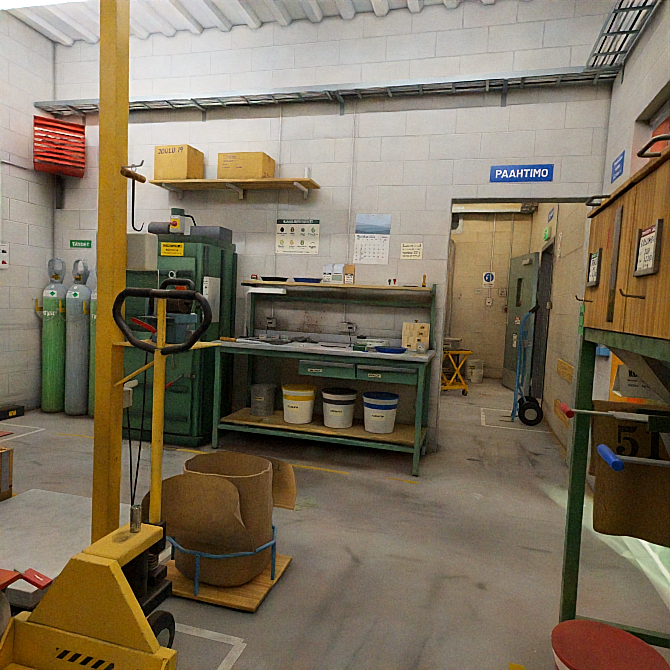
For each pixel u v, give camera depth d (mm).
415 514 2950
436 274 4154
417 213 4170
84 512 2542
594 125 3798
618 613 2088
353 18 4230
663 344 914
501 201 4109
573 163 3847
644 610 2122
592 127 3802
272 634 1838
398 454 4119
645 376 1348
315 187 4313
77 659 1472
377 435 3829
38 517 2467
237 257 4493
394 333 4270
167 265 4009
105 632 1447
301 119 4391
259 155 4187
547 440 4833
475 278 9066
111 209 1804
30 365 4968
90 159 4975
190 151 4407
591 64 3784
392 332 4274
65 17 4510
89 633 1462
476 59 3992
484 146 4007
